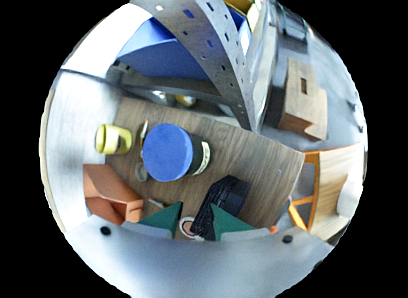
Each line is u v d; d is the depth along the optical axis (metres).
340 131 0.687
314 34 0.572
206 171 0.275
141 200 0.330
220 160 0.266
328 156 0.274
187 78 0.254
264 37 0.210
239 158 0.252
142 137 0.334
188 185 0.289
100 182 0.293
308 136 0.781
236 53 0.104
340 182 0.235
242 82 0.153
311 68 0.487
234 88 0.159
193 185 0.284
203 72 0.204
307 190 0.831
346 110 0.613
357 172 0.172
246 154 0.247
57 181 0.208
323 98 0.623
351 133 0.587
